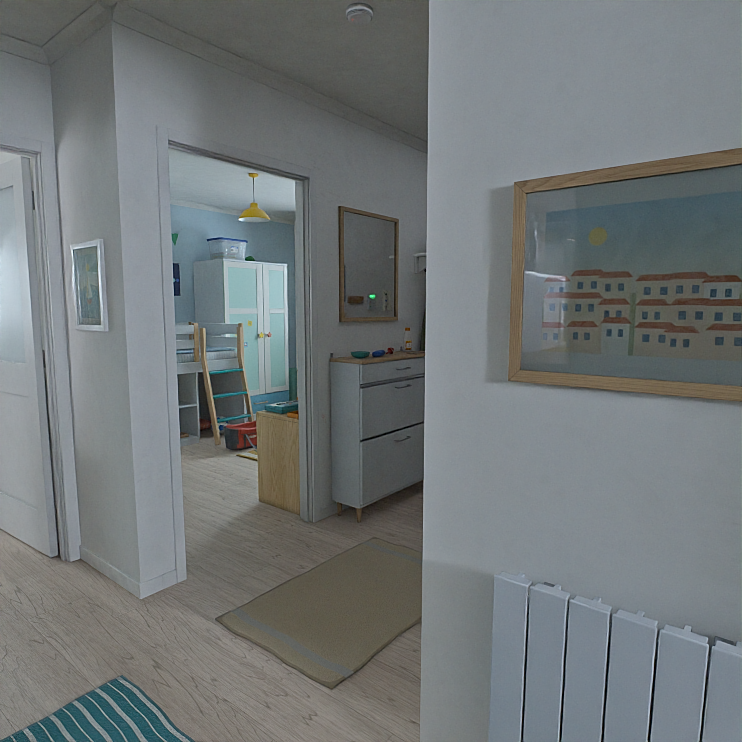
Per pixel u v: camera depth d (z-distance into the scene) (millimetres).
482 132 1145
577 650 1021
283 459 3362
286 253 7086
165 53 2256
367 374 3097
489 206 1151
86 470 2601
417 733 1600
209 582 2497
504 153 1118
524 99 1080
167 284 2334
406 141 3647
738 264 872
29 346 2612
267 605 2289
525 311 1112
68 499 2657
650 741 950
